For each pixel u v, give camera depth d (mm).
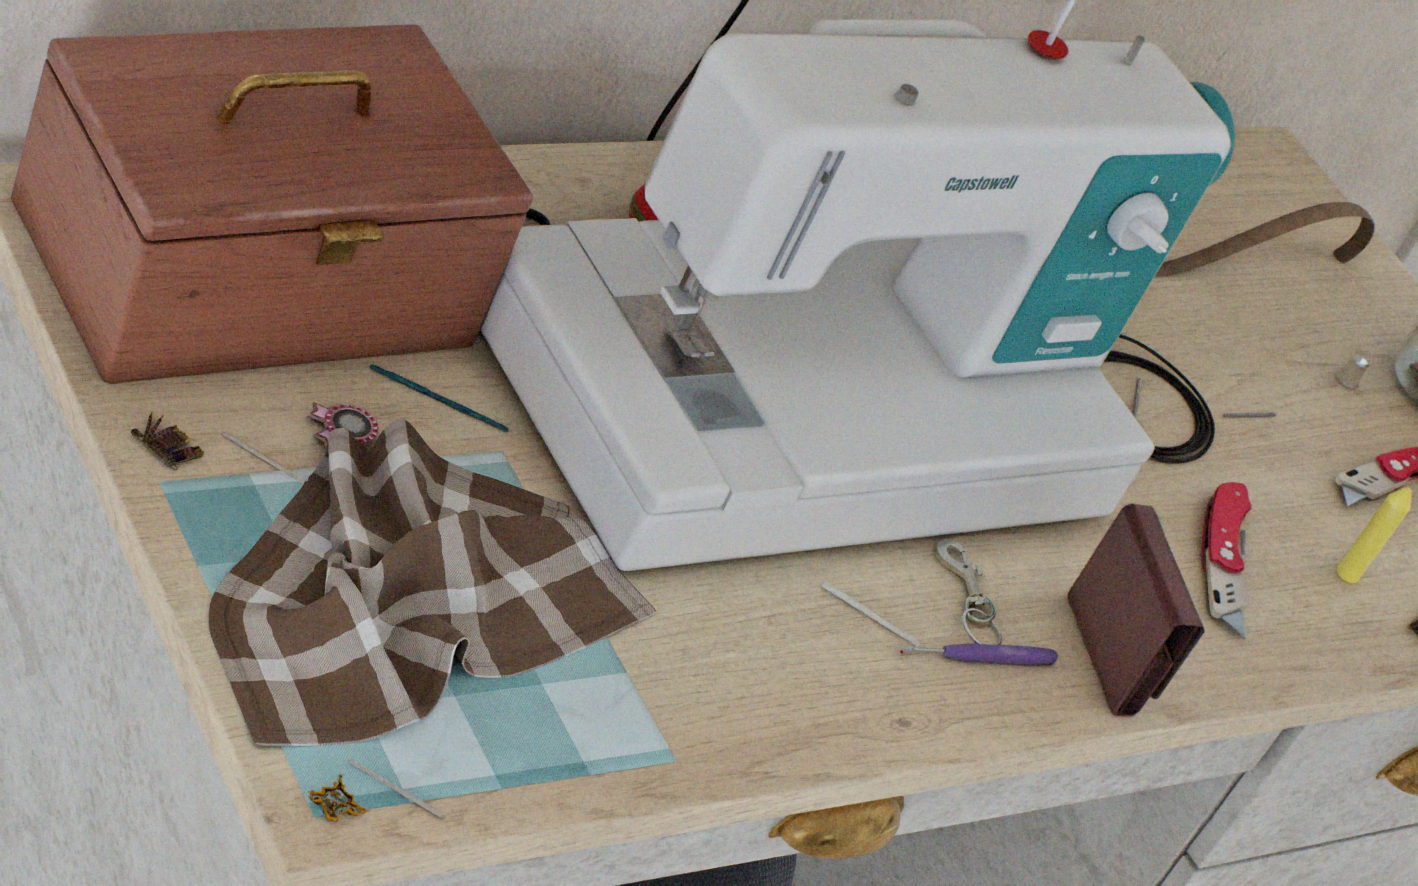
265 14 1938
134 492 1720
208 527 1717
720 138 1699
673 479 1747
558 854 1713
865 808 1795
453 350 1897
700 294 1808
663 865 1775
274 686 1641
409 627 1688
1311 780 2047
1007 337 1878
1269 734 1982
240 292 1766
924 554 1892
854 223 1725
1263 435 2101
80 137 1761
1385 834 2184
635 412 1781
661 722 1713
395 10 1981
